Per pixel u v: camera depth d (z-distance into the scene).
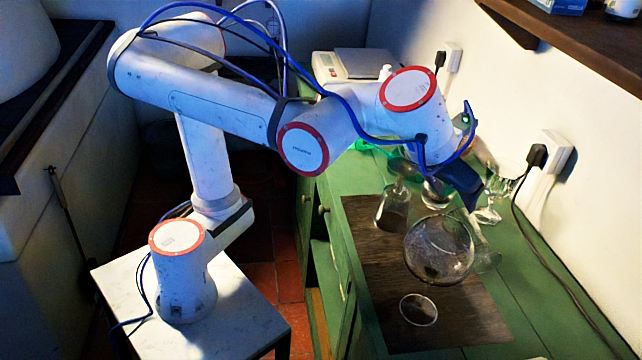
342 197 1.134
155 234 0.928
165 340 0.959
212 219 0.989
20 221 1.223
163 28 0.768
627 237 0.847
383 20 2.235
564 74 1.000
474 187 0.675
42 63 1.660
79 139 1.687
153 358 0.923
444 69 1.495
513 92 1.190
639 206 0.819
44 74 1.674
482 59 1.337
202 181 0.953
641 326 0.822
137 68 0.682
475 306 0.882
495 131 1.281
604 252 0.903
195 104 0.634
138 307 1.021
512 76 1.192
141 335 0.964
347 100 0.602
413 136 0.602
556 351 0.813
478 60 1.359
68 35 2.027
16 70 1.522
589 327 0.864
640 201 0.817
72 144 1.615
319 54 1.751
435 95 0.558
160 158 2.445
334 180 1.193
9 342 1.393
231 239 1.026
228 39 2.429
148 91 0.675
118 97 2.241
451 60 1.462
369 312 0.850
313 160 0.556
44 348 1.439
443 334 0.823
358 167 1.253
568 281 0.960
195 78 0.643
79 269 1.646
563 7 0.763
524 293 0.922
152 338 0.960
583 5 0.763
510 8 0.801
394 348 0.790
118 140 2.218
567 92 0.993
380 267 0.947
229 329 0.994
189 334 0.975
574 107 0.973
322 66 1.652
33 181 1.306
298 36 2.485
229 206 0.993
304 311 1.899
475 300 0.895
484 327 0.843
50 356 1.469
